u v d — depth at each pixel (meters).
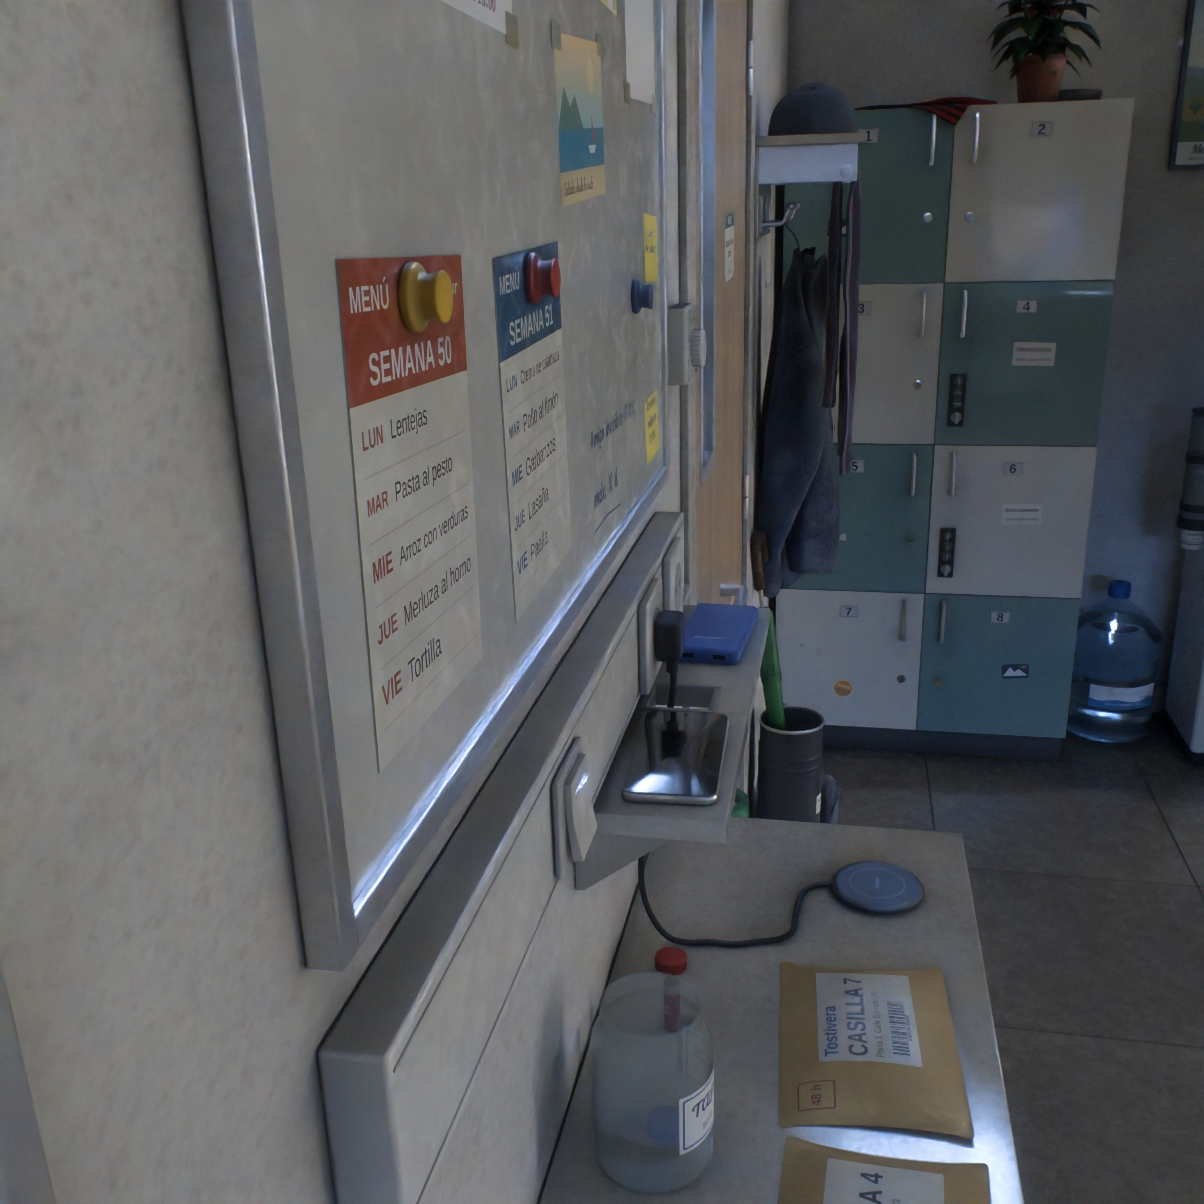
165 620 0.359
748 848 1.326
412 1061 0.497
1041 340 3.044
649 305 1.039
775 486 2.690
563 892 0.914
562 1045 0.931
